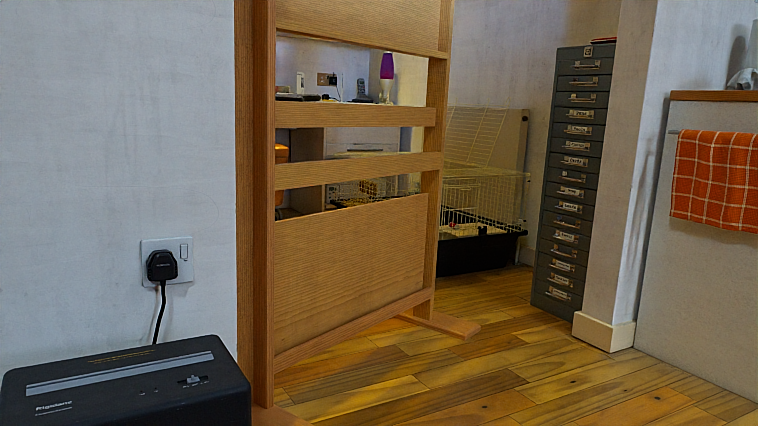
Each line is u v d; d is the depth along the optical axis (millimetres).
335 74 3739
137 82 879
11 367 867
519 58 2609
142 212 922
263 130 1144
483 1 2800
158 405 706
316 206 3338
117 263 918
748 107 1412
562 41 2383
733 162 1390
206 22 914
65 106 834
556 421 1314
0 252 829
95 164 871
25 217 836
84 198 873
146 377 768
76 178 861
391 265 1661
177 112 919
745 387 1463
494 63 2759
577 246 1885
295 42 3554
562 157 1916
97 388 733
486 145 2742
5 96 794
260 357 1256
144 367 788
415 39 1573
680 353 1614
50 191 847
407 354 1631
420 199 1735
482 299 2131
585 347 1737
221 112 956
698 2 1594
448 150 3013
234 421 762
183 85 915
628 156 1610
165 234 949
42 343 883
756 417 1372
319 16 1252
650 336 1695
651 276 1678
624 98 1609
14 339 862
